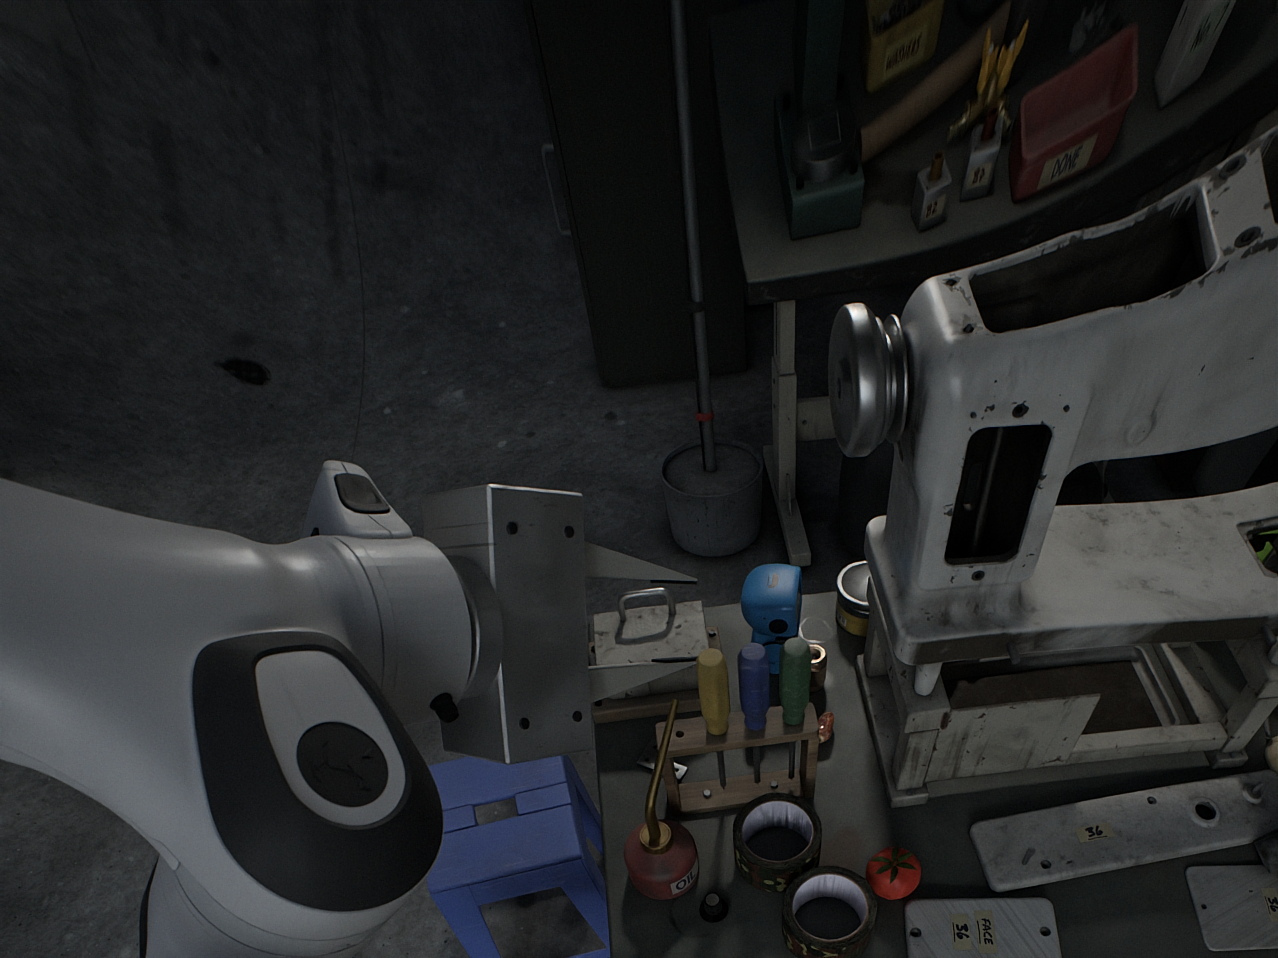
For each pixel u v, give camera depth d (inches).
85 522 9.76
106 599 9.46
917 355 20.37
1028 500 23.72
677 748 31.55
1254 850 33.71
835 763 36.54
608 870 34.80
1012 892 33.42
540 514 14.80
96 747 9.50
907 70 60.93
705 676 28.43
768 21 64.15
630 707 37.44
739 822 33.09
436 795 11.94
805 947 31.08
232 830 9.74
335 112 124.60
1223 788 34.37
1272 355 21.24
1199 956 31.84
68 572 9.34
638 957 33.02
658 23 79.49
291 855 10.00
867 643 36.46
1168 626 27.55
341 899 10.63
